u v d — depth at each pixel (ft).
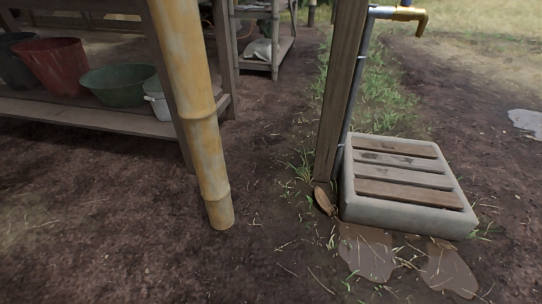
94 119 3.477
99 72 3.951
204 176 2.222
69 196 3.160
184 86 1.648
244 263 2.496
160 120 3.472
